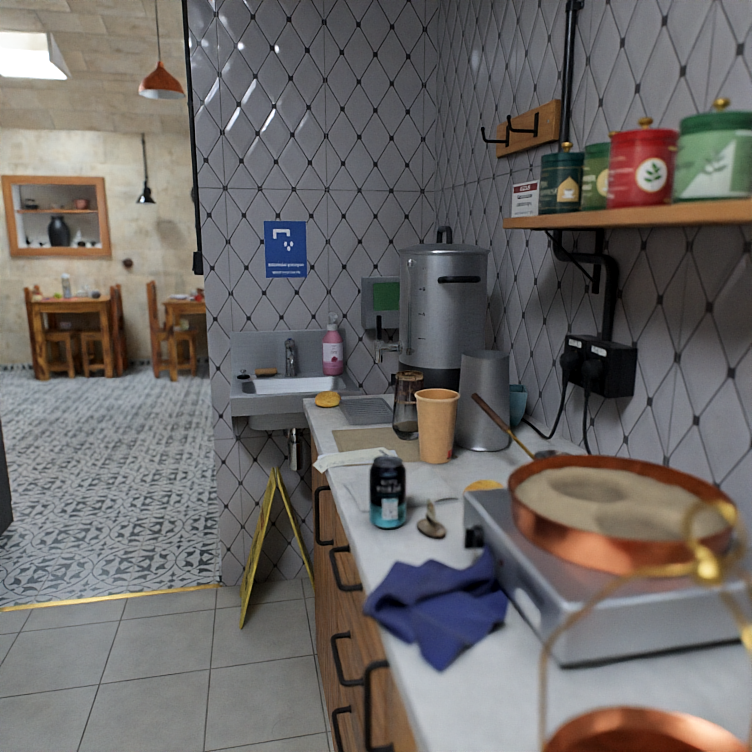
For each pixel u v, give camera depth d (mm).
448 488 1069
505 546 745
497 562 772
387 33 2102
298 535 2168
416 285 1447
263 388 2166
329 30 2062
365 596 952
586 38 1228
